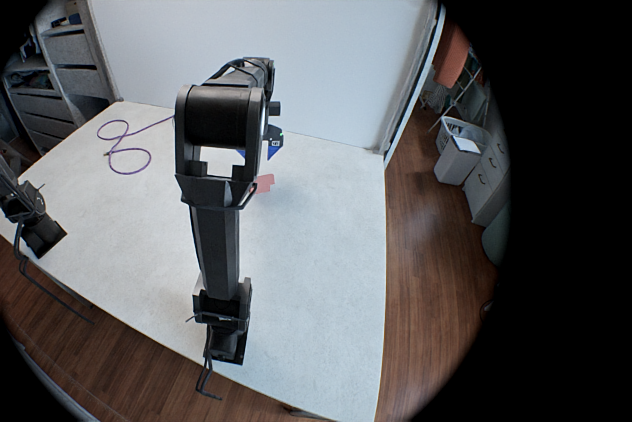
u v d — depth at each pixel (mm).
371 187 726
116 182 761
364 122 798
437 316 1195
